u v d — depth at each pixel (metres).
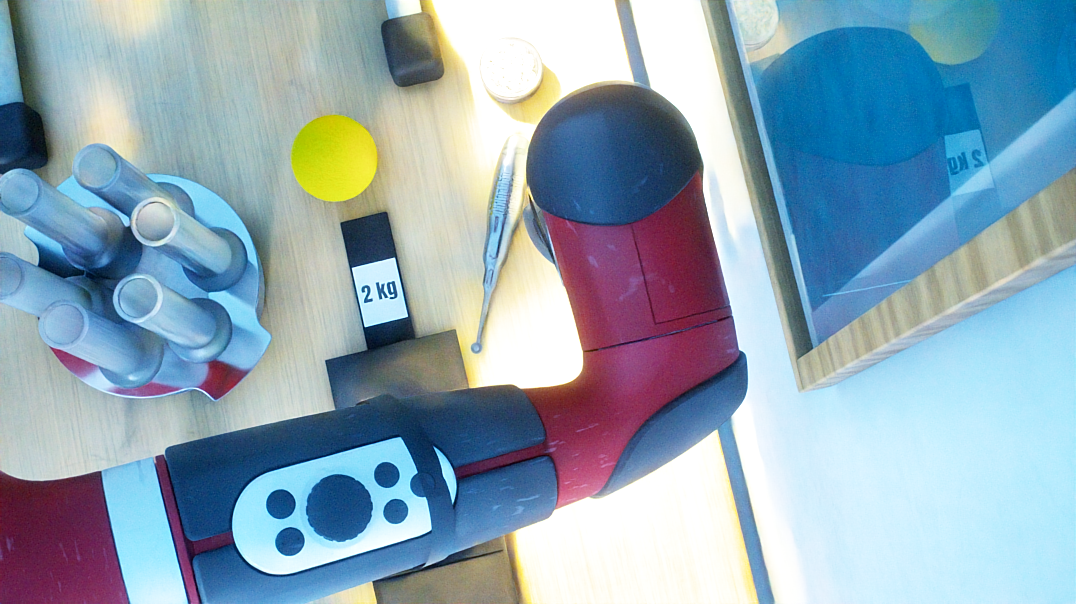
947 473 0.520
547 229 0.769
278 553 0.639
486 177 1.129
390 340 1.105
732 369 0.719
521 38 1.128
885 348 0.501
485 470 0.675
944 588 0.561
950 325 0.461
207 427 1.104
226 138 1.142
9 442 1.108
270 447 0.657
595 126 0.696
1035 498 0.428
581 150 0.698
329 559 0.650
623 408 0.696
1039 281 0.376
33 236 1.083
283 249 1.125
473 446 0.670
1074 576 0.409
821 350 0.605
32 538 0.615
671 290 0.704
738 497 1.175
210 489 0.637
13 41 1.139
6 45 1.129
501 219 1.097
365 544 0.654
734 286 0.940
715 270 0.723
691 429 0.710
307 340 1.113
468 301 1.113
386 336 1.106
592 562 1.077
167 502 0.634
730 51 0.697
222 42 1.155
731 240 0.910
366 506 0.645
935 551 0.563
